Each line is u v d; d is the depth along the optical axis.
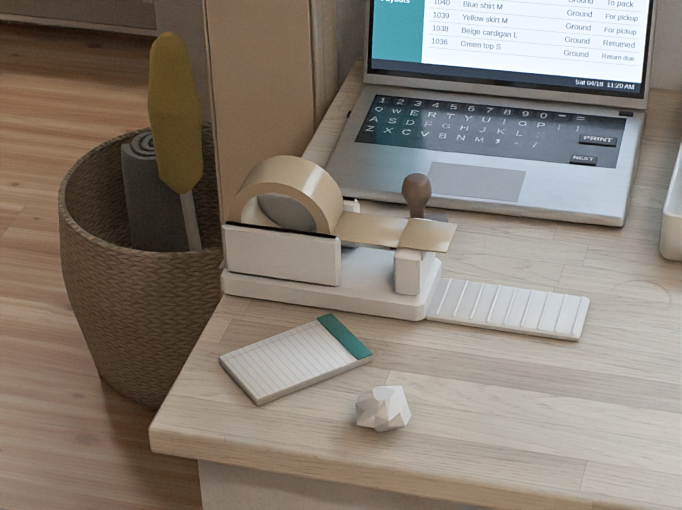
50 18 3.693
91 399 2.771
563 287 1.708
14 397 2.780
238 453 1.541
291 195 1.636
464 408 1.564
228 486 1.612
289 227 1.725
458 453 1.516
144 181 2.713
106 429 2.711
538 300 1.678
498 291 1.690
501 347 1.634
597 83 1.945
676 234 1.716
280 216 1.720
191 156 2.620
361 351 1.619
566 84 1.953
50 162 3.349
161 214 2.744
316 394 1.586
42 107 3.520
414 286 1.646
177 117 2.571
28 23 3.805
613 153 1.875
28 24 3.807
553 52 1.945
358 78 2.052
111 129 3.443
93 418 2.733
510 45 1.953
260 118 2.078
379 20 1.979
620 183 1.828
